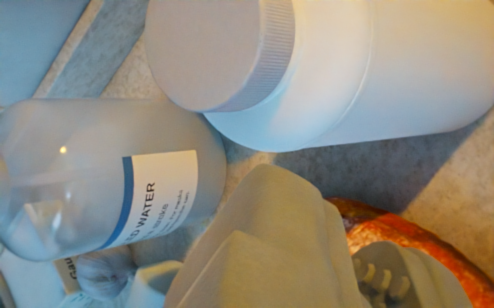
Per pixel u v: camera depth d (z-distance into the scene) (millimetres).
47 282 600
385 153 400
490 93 330
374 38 216
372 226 348
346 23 211
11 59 512
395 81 238
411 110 267
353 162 415
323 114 220
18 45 503
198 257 76
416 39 243
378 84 229
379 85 230
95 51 534
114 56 554
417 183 386
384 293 71
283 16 202
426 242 340
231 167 487
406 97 253
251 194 69
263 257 50
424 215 384
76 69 540
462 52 282
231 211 73
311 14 214
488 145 357
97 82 573
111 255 534
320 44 213
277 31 200
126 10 511
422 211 385
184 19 216
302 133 227
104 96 589
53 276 593
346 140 260
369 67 217
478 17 306
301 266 52
